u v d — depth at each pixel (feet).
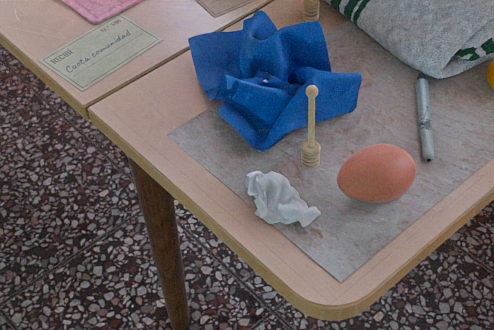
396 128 2.800
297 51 2.908
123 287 5.275
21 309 5.191
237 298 5.184
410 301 5.129
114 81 3.022
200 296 5.204
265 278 2.456
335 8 3.266
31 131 6.333
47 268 5.406
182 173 2.687
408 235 2.478
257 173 2.557
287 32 2.831
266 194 2.562
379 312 5.079
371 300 2.371
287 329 5.014
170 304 4.773
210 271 5.338
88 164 6.064
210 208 2.577
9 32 3.247
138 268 5.377
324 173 2.663
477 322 5.014
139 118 2.878
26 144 6.234
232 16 3.283
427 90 2.874
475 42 2.919
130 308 5.161
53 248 5.521
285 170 2.678
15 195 5.871
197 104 2.921
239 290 5.226
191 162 2.720
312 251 2.441
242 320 5.069
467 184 2.616
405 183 2.456
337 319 2.358
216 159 2.725
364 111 2.866
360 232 2.486
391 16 3.058
